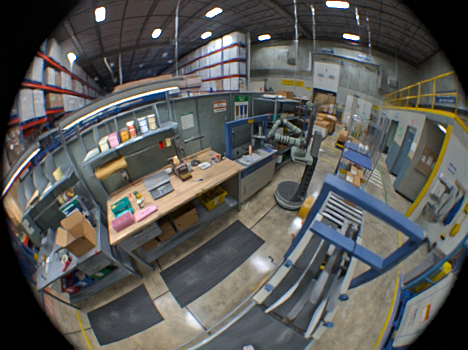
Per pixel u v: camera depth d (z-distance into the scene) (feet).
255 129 9.679
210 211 6.849
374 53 14.845
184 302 3.603
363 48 16.503
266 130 8.133
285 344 1.297
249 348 1.205
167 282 4.185
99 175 3.018
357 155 7.373
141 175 5.187
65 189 2.325
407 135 7.407
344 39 18.841
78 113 1.382
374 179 10.041
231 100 7.033
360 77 23.110
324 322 1.467
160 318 2.767
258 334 1.602
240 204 7.396
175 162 5.295
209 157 6.713
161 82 2.782
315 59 29.881
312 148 5.817
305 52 30.607
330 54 25.081
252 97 7.864
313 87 36.487
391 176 10.500
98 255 2.314
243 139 9.228
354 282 2.036
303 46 29.600
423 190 3.479
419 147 4.819
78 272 2.050
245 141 9.468
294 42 30.547
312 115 5.112
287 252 3.524
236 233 6.517
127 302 2.821
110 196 4.132
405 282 1.944
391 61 11.953
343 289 2.143
